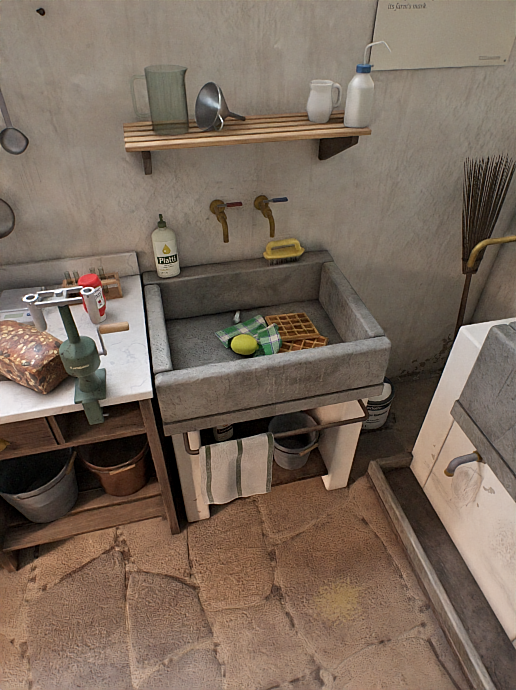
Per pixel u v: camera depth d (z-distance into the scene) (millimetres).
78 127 1341
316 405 1500
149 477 1852
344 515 1921
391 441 2209
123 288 1609
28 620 1612
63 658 1528
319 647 1558
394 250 1925
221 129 1293
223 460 1456
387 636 1587
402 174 1703
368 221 1800
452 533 1803
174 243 1582
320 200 1689
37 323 1066
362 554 1799
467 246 1833
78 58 1234
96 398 1205
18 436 1276
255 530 1867
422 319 2248
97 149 1391
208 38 1277
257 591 1692
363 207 1753
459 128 1639
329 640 1574
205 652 1546
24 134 1319
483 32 1441
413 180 1731
